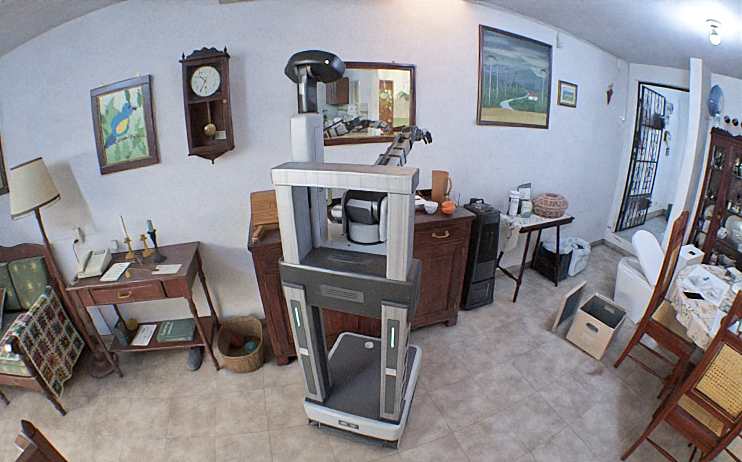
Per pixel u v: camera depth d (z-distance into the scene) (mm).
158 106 1380
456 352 1891
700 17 732
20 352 808
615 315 1793
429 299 1957
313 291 1006
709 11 617
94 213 1425
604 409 1280
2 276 1069
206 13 1275
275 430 1342
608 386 1425
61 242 1372
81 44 1025
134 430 1135
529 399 1473
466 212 1834
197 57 1266
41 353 982
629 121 2638
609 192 2981
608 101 2452
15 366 798
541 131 2298
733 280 1025
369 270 944
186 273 1388
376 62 1679
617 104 2536
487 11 1764
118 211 1489
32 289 1206
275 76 1555
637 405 1222
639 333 1389
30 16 591
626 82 2482
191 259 1517
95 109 1201
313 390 1229
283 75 1567
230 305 1980
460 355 1864
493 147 2196
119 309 1689
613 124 2613
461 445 1263
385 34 1648
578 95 2301
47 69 966
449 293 1997
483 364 1774
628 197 2966
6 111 887
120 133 1333
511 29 1869
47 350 1054
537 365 1708
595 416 1255
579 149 2538
